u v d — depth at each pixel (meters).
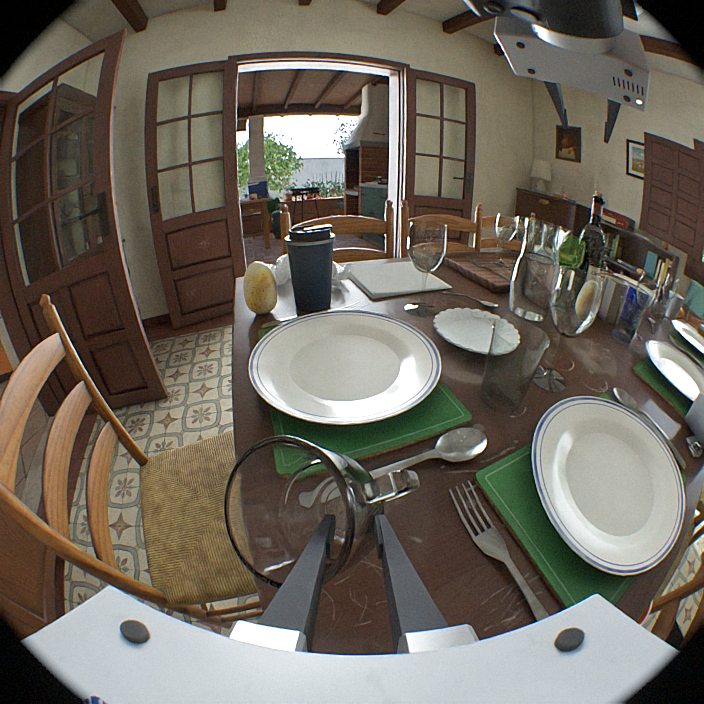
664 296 1.285
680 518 0.114
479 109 2.028
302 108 4.309
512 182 2.577
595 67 0.066
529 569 0.164
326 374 0.378
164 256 1.766
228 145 1.607
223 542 0.453
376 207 3.743
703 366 0.369
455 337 0.449
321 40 1.355
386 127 3.729
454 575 0.174
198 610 0.398
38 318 0.844
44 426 1.047
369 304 0.580
